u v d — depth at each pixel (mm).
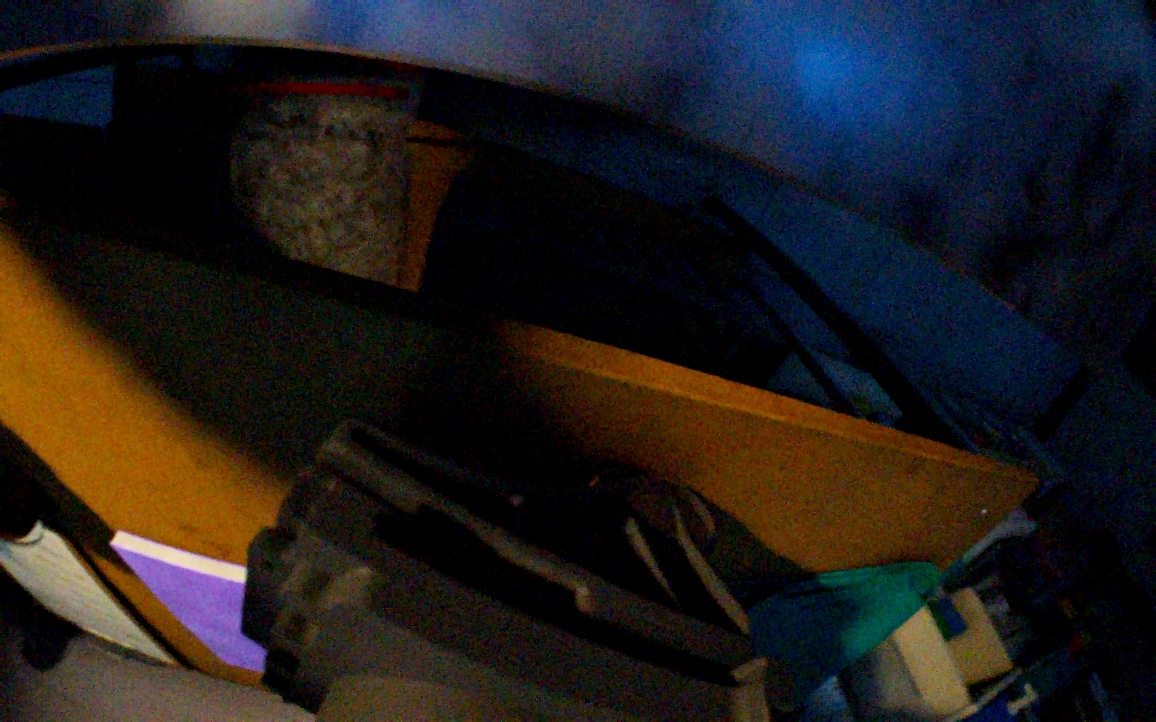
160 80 486
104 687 283
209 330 114
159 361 117
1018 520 650
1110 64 61
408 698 52
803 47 70
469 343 127
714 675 79
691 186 925
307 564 52
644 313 858
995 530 546
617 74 72
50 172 149
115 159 483
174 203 554
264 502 163
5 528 124
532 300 818
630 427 154
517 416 146
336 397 134
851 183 88
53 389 116
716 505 191
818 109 77
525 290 804
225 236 671
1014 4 58
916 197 90
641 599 78
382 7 60
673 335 907
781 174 86
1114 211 94
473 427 147
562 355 137
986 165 85
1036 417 1784
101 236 90
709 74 73
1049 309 120
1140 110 68
